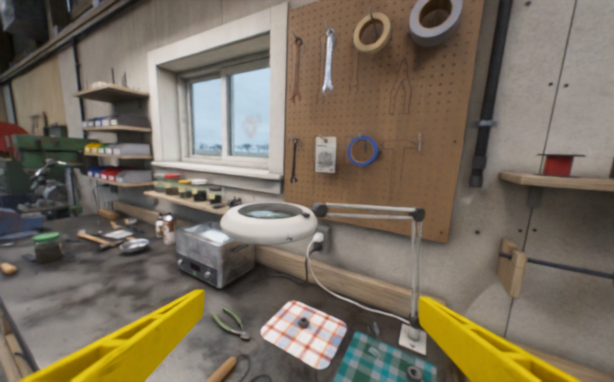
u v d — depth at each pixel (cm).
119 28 153.5
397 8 66.5
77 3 227.2
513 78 57.6
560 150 54.9
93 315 70.0
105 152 146.6
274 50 90.9
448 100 63.0
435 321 8.3
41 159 161.9
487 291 65.8
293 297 82.9
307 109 85.6
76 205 181.8
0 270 92.1
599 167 52.1
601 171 52.0
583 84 51.8
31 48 306.6
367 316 74.7
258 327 68.0
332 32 74.0
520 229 60.4
